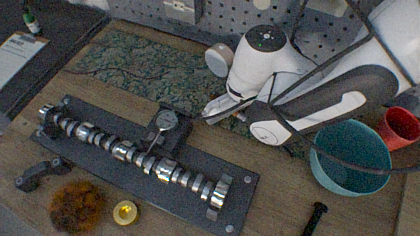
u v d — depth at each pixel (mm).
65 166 561
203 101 718
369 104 268
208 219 524
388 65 240
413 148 651
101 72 769
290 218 545
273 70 430
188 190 558
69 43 846
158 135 561
